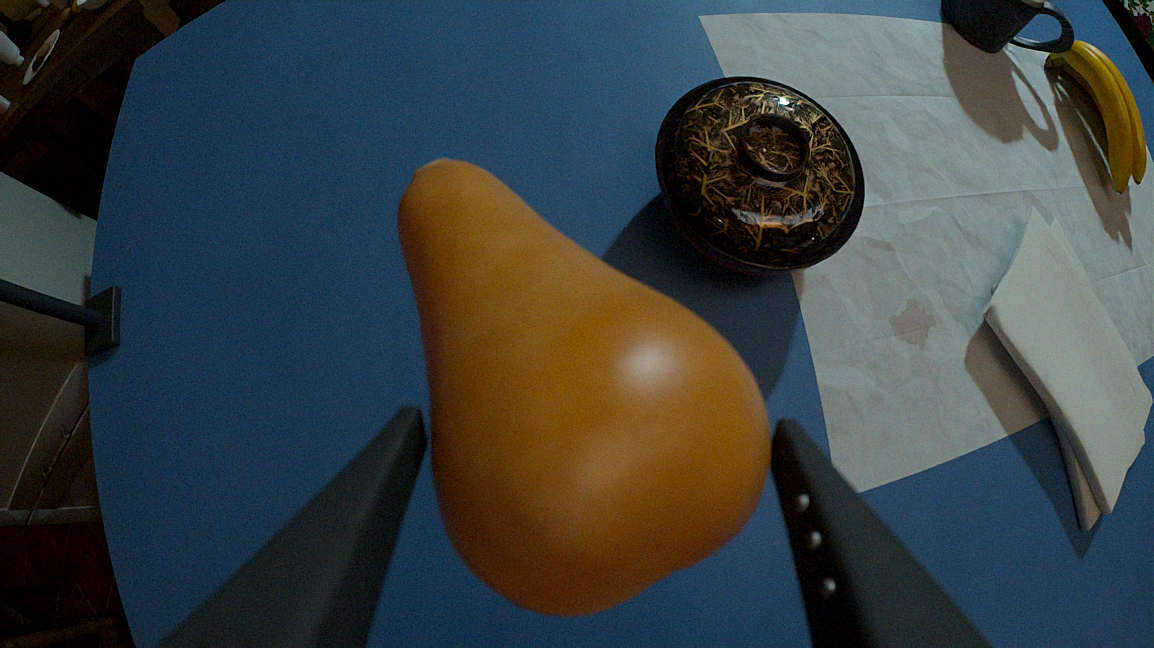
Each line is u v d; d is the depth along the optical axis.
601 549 0.071
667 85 0.361
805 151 0.254
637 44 0.371
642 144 0.353
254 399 0.343
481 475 0.076
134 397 0.355
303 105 0.389
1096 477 0.244
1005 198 0.323
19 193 0.539
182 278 0.370
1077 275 0.278
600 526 0.070
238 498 0.330
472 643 0.300
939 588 0.054
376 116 0.378
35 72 0.455
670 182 0.283
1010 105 0.338
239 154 0.387
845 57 0.357
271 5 0.427
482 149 0.363
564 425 0.072
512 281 0.094
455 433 0.083
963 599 0.271
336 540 0.065
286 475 0.331
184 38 0.439
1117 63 0.340
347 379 0.340
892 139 0.340
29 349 0.530
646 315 0.085
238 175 0.383
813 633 0.065
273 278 0.360
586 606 0.080
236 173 0.383
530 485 0.071
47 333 0.549
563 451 0.071
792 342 0.320
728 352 0.087
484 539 0.077
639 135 0.355
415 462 0.094
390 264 0.352
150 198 0.393
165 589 0.321
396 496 0.083
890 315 0.316
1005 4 0.276
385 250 0.355
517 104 0.368
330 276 0.355
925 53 0.353
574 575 0.072
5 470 0.581
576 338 0.080
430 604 0.307
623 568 0.074
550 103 0.366
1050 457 0.281
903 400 0.305
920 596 0.053
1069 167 0.322
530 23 0.383
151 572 0.324
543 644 0.297
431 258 0.109
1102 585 0.244
